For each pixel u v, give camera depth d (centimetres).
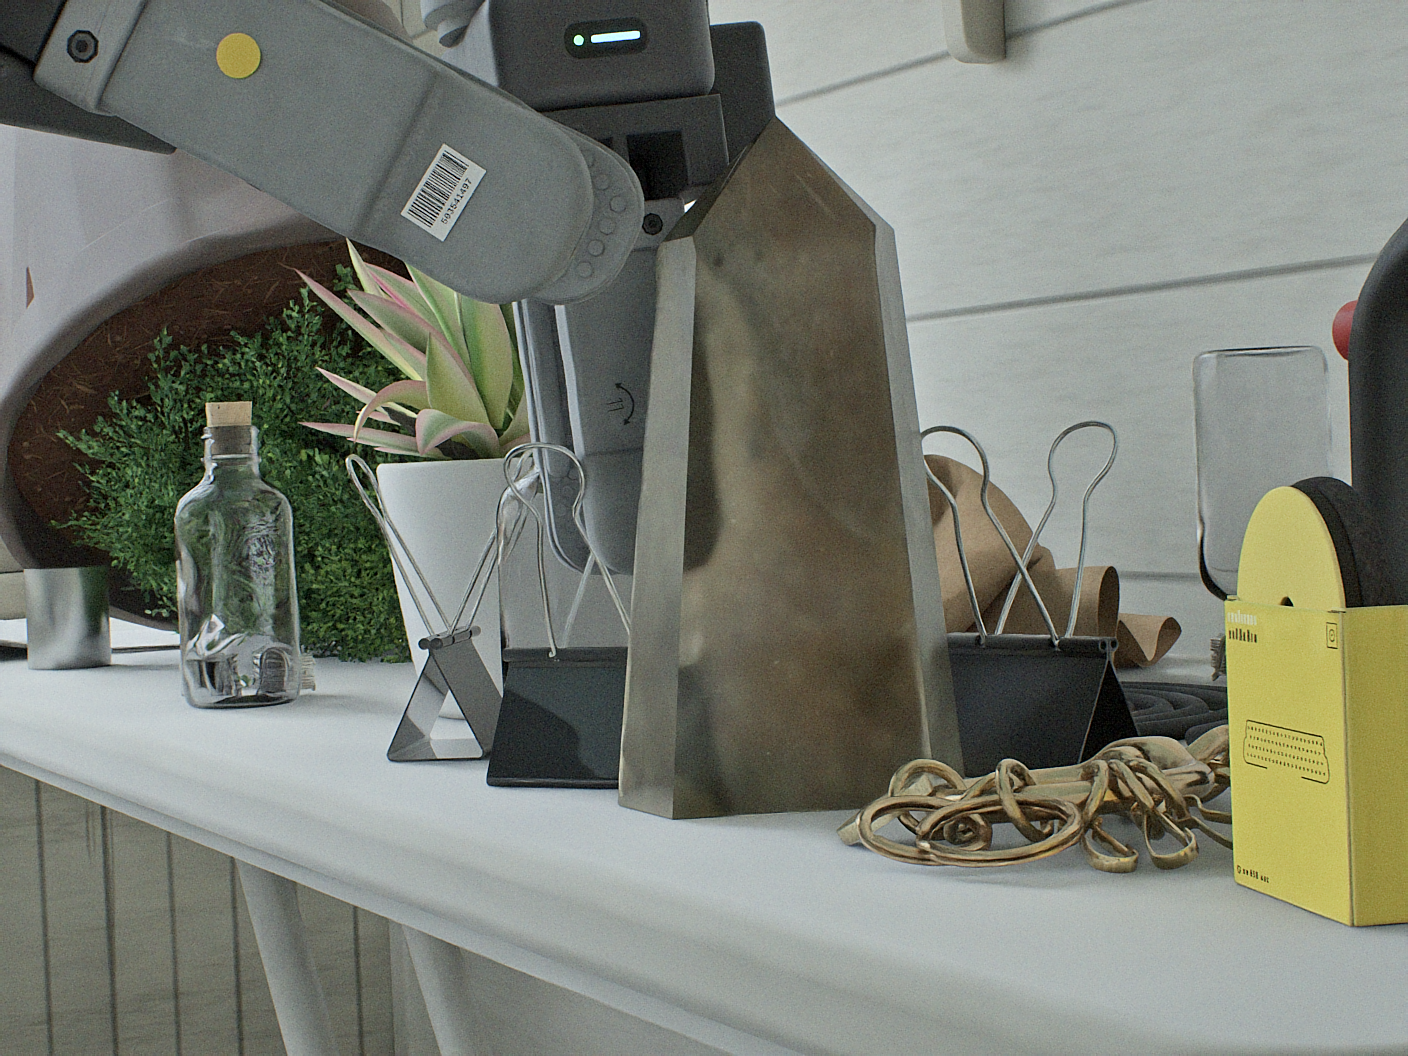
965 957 40.6
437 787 65.4
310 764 71.8
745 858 51.6
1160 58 107.6
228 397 109.3
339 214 41.3
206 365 112.2
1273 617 44.0
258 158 41.4
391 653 115.2
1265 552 44.6
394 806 62.2
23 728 95.0
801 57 134.2
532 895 53.2
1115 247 111.0
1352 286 97.9
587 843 54.6
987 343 120.1
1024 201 116.9
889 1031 40.7
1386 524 57.0
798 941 43.6
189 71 41.4
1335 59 98.1
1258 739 44.9
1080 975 38.9
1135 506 110.6
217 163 41.5
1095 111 111.8
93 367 110.6
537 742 64.6
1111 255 111.3
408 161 41.5
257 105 41.4
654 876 49.8
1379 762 41.6
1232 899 44.8
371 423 108.8
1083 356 113.5
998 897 45.9
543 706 64.9
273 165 41.4
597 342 61.7
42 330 107.9
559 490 66.9
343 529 110.2
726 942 45.7
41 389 110.7
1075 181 113.4
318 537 106.8
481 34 61.1
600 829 56.6
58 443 113.5
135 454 111.6
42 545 116.7
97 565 115.9
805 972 43.1
